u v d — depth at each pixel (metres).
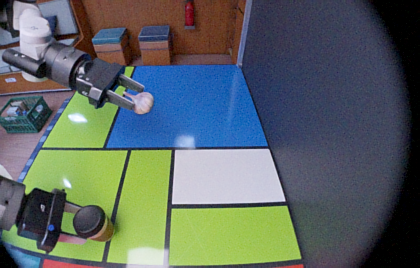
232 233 0.430
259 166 0.551
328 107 0.326
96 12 2.237
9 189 0.267
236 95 0.780
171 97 0.777
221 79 0.861
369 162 0.236
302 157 0.415
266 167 0.549
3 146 1.590
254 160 0.566
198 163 0.562
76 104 0.758
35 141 1.631
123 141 0.623
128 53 2.477
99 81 0.382
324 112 0.338
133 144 0.614
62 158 0.578
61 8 1.929
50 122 1.797
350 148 0.274
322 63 0.337
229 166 0.553
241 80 0.853
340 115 0.296
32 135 1.682
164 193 0.500
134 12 2.263
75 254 0.395
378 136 0.221
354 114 0.265
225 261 0.390
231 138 0.625
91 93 0.371
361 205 0.244
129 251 0.405
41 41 0.362
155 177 0.533
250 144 0.607
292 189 0.457
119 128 0.663
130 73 0.909
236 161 0.564
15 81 1.965
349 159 0.275
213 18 2.334
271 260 0.387
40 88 2.056
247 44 0.822
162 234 0.431
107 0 2.142
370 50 0.225
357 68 0.254
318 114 0.356
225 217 0.456
